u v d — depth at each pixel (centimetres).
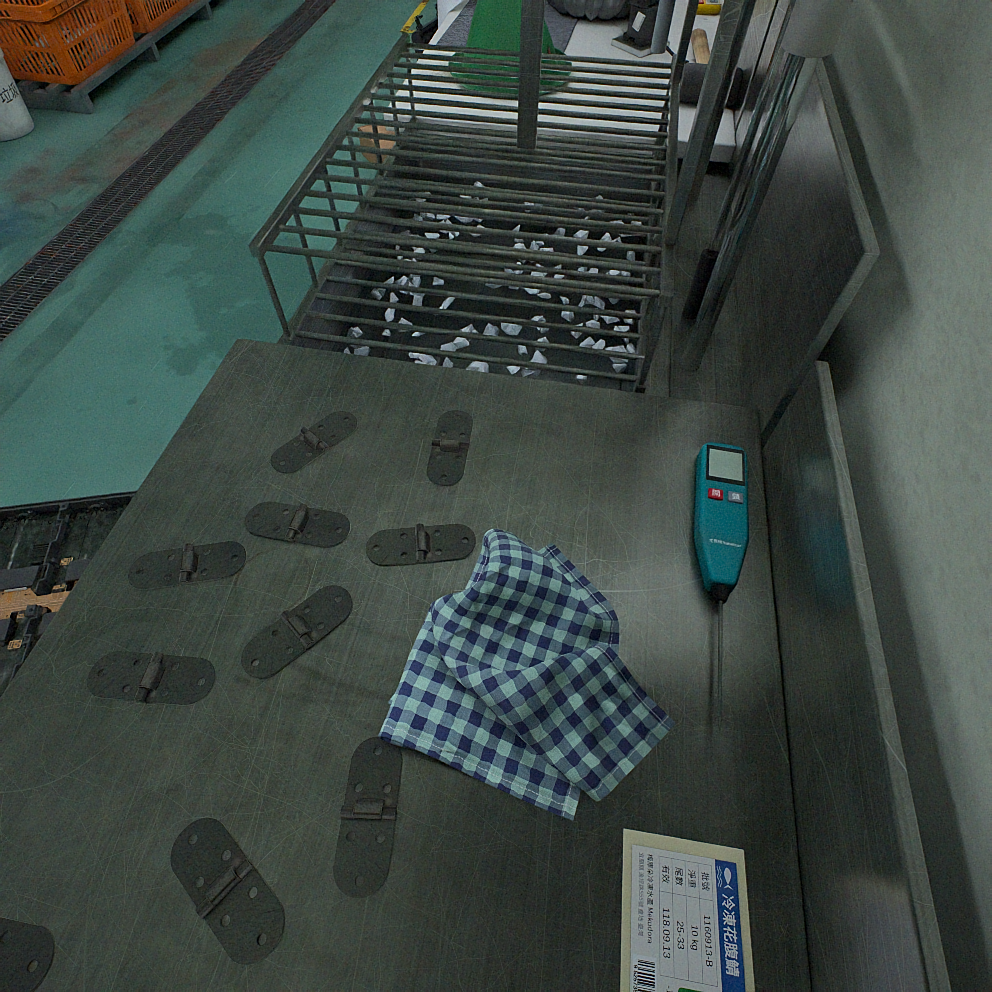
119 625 50.3
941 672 39.0
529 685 43.8
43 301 205.6
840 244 50.4
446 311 74.0
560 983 37.1
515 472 59.8
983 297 40.8
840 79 74.0
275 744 45.0
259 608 51.3
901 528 45.8
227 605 51.4
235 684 47.5
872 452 51.9
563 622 49.2
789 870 40.5
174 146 269.5
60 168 256.5
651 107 81.1
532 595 48.7
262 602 51.6
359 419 63.8
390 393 66.0
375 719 46.0
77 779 43.6
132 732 45.4
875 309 55.5
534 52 65.8
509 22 105.0
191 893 39.5
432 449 61.2
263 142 271.1
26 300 206.4
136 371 186.3
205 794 43.0
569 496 58.1
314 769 44.0
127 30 302.4
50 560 131.4
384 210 99.2
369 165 72.1
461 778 43.7
